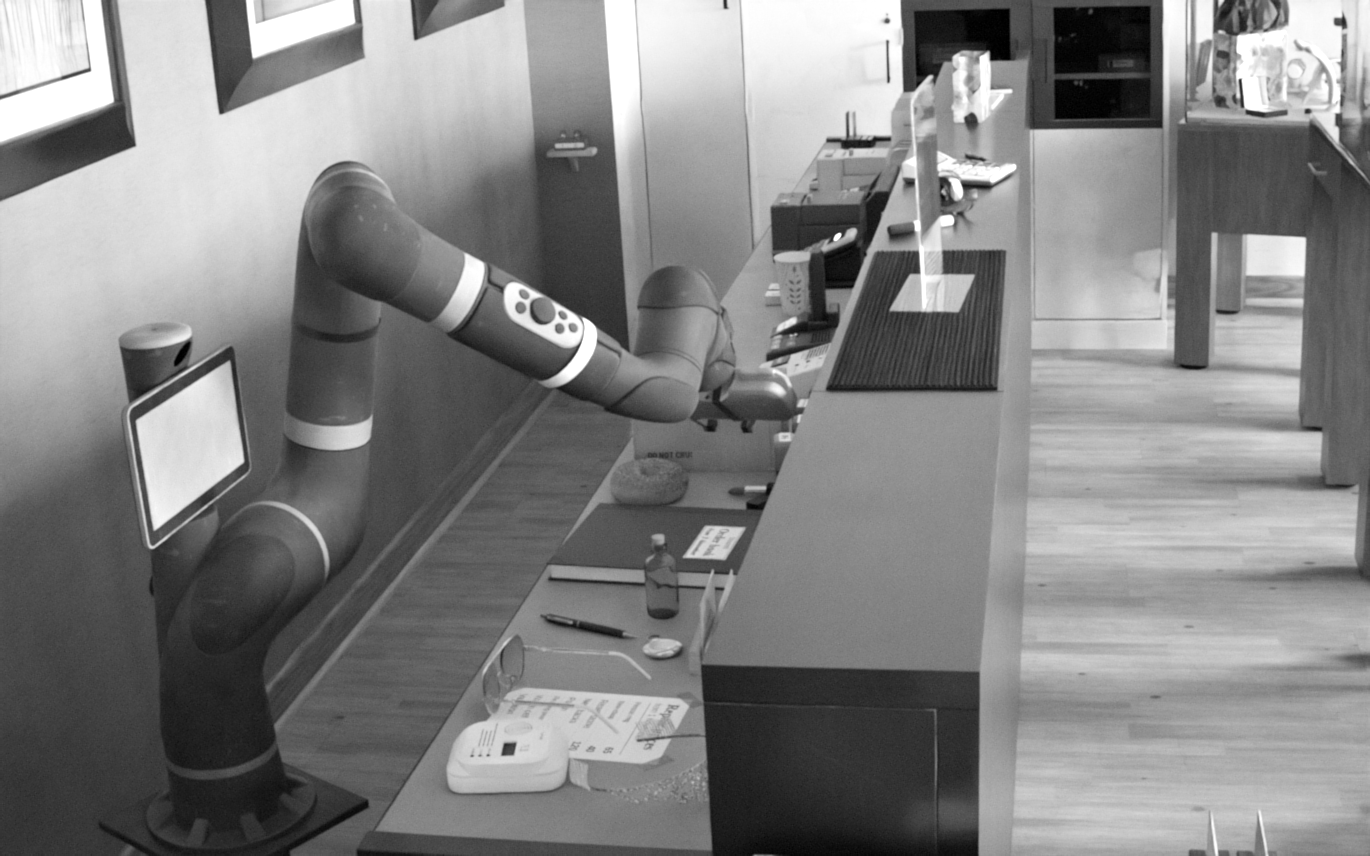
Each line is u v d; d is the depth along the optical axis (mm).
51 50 2915
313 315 2126
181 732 2098
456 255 1984
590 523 2459
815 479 1998
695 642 2071
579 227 5918
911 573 1738
